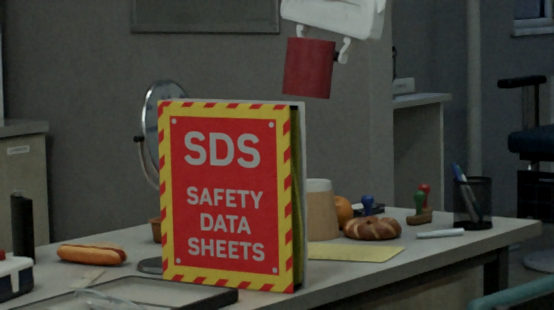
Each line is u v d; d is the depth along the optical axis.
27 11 4.460
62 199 4.451
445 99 5.864
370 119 3.732
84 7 4.308
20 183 4.297
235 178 2.488
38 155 4.347
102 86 4.296
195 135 2.519
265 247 2.473
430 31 6.710
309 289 2.493
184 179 2.541
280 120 2.431
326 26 2.520
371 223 2.979
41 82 4.454
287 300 2.426
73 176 4.411
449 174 6.905
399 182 6.067
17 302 2.434
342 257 2.752
